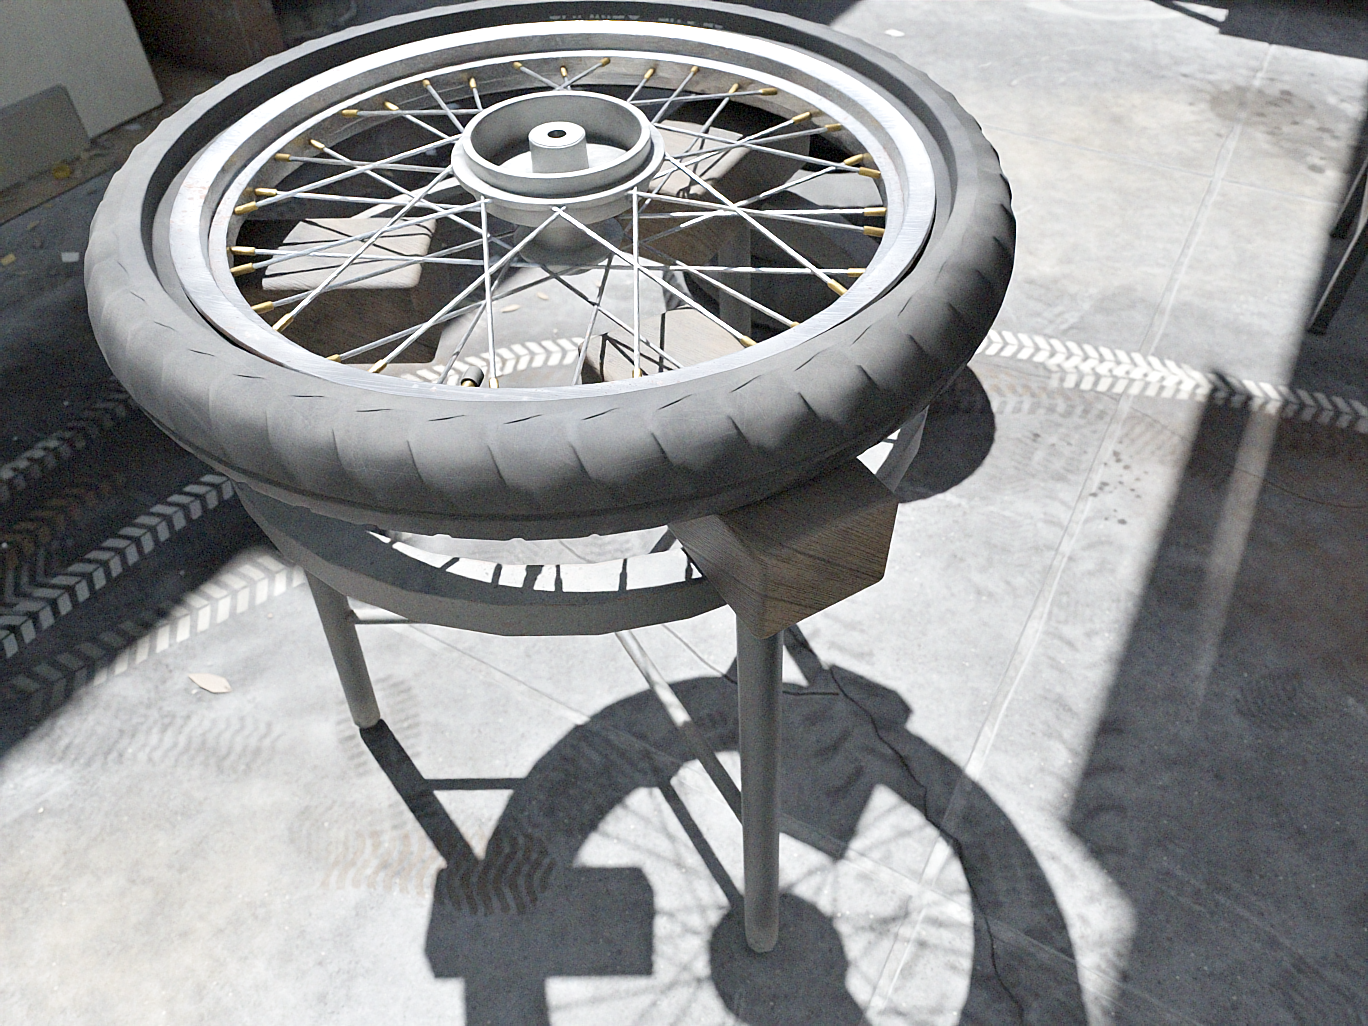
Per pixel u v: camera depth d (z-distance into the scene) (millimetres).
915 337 514
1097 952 966
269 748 1130
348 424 467
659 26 819
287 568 1318
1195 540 1331
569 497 466
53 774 1110
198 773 1109
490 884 1019
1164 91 2270
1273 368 1580
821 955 967
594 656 1212
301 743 1134
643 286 1755
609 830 1058
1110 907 996
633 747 1129
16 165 2022
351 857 1040
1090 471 1428
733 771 1104
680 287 1422
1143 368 1580
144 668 1207
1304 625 1233
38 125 2032
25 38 1965
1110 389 1548
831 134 748
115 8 2096
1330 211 1904
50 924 995
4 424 1523
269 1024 929
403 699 1173
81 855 1045
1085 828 1054
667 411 469
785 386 482
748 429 473
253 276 679
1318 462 1432
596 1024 926
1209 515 1363
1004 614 1250
